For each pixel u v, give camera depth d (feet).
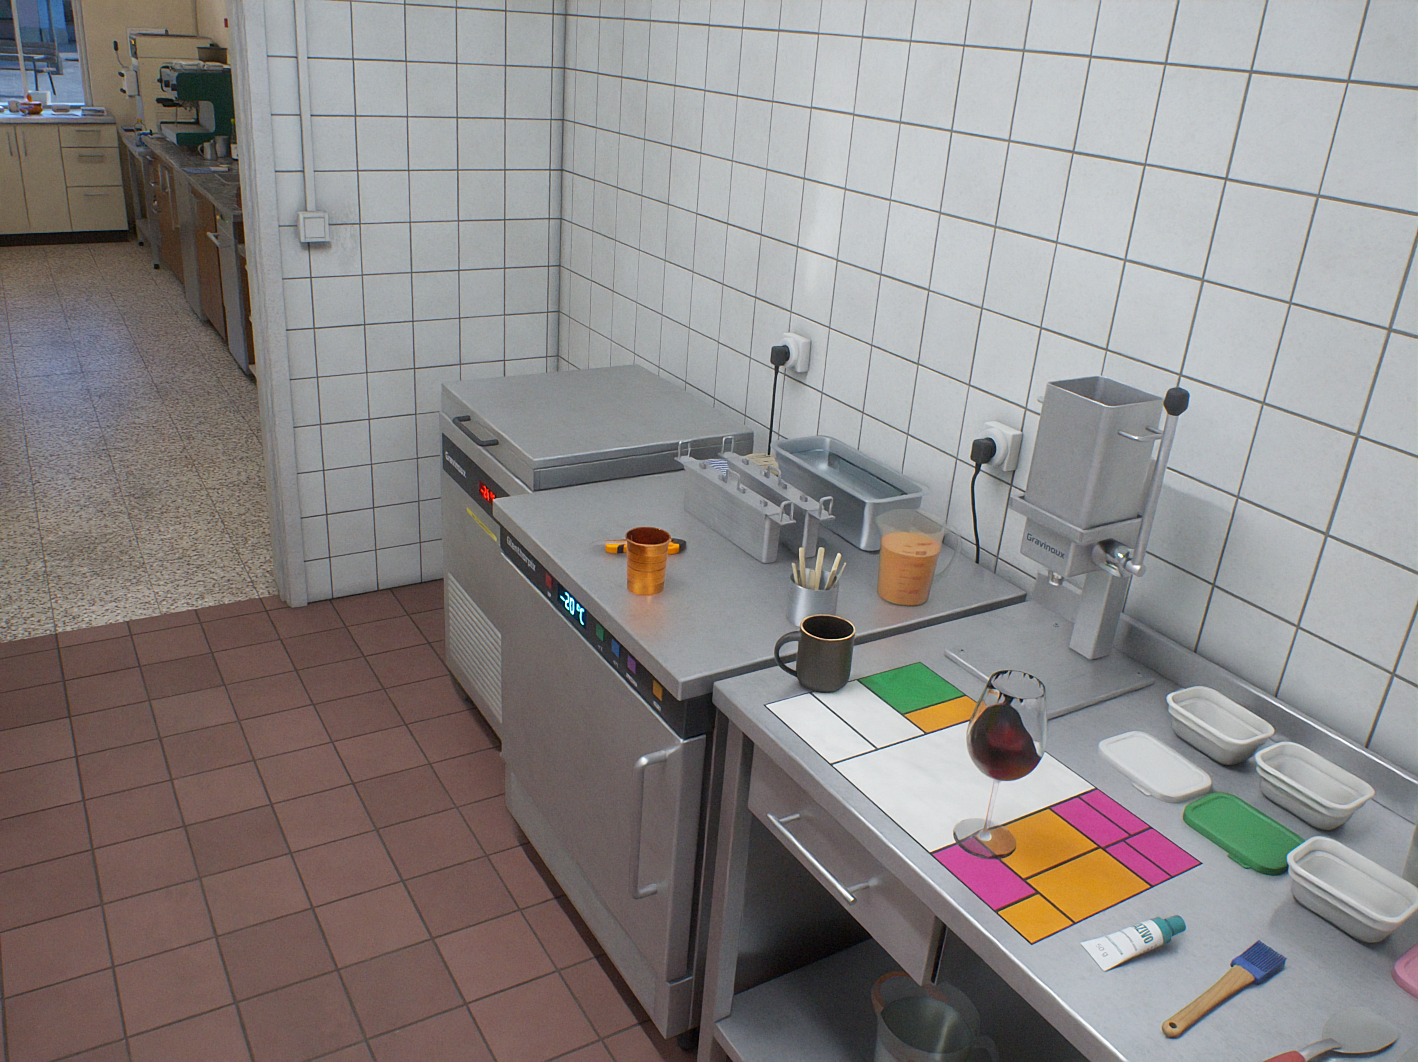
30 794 8.982
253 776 9.419
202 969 7.507
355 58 10.335
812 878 6.987
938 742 5.413
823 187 8.159
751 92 8.720
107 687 10.440
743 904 6.741
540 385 9.616
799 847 5.212
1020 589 7.004
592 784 7.120
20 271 24.968
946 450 7.499
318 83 10.253
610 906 7.187
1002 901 4.431
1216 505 5.827
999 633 6.463
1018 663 6.083
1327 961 4.237
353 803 9.201
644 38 9.947
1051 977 4.083
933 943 4.729
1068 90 6.201
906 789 5.056
